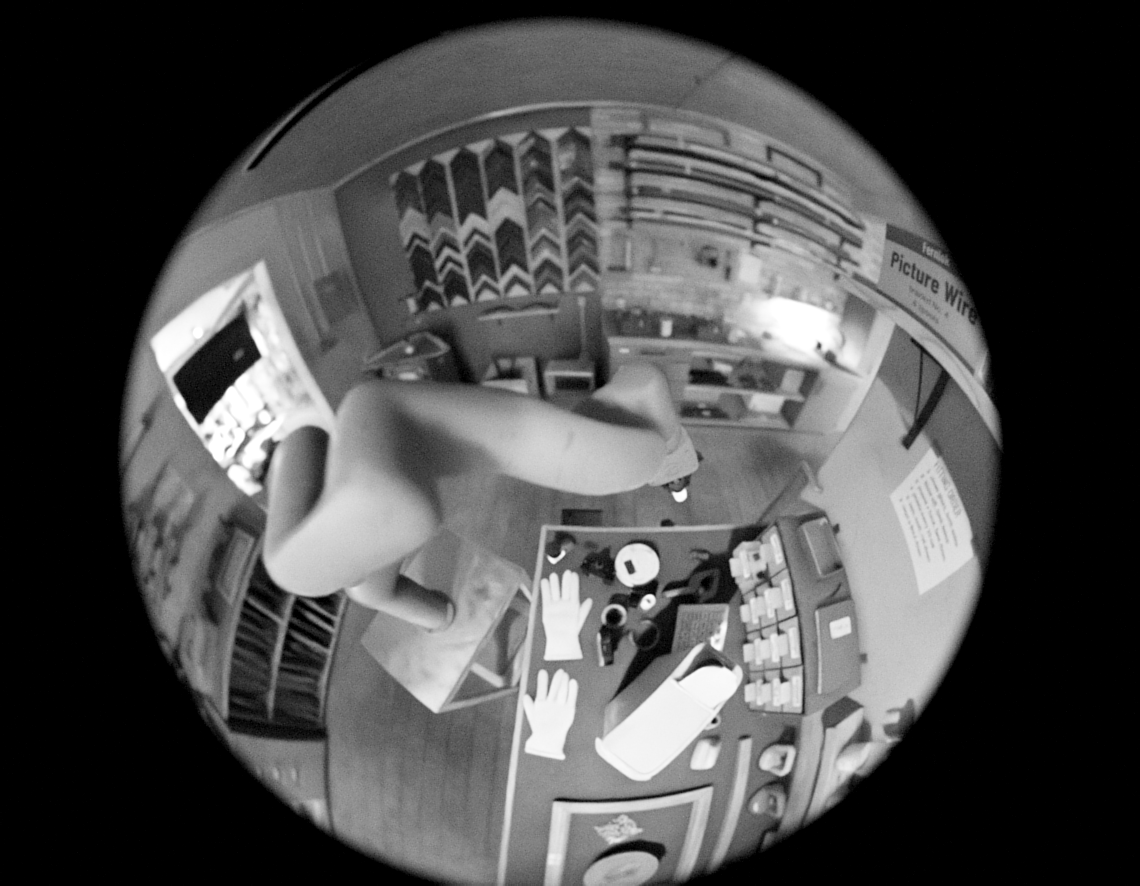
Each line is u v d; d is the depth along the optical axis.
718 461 2.009
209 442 2.814
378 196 1.236
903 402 0.204
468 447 0.209
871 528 0.289
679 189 1.129
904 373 0.189
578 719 0.426
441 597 0.616
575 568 0.691
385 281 1.907
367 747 0.695
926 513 0.143
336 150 0.481
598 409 0.330
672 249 1.611
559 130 0.947
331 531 0.121
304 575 0.128
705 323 1.647
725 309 1.909
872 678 0.137
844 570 0.342
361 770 0.539
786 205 0.902
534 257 1.784
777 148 0.591
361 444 0.137
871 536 0.285
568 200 1.404
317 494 0.169
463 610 0.602
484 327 2.318
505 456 0.234
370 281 1.883
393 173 1.094
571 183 1.293
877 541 0.264
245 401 3.069
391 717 0.896
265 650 0.631
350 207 1.238
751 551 0.578
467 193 1.342
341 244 1.450
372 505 0.128
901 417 0.214
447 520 1.855
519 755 0.361
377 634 0.539
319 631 1.142
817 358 1.546
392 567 0.409
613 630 0.571
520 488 2.004
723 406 2.302
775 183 0.882
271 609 0.823
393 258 1.742
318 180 0.713
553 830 0.185
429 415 0.187
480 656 0.983
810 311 1.641
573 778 0.313
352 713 0.845
